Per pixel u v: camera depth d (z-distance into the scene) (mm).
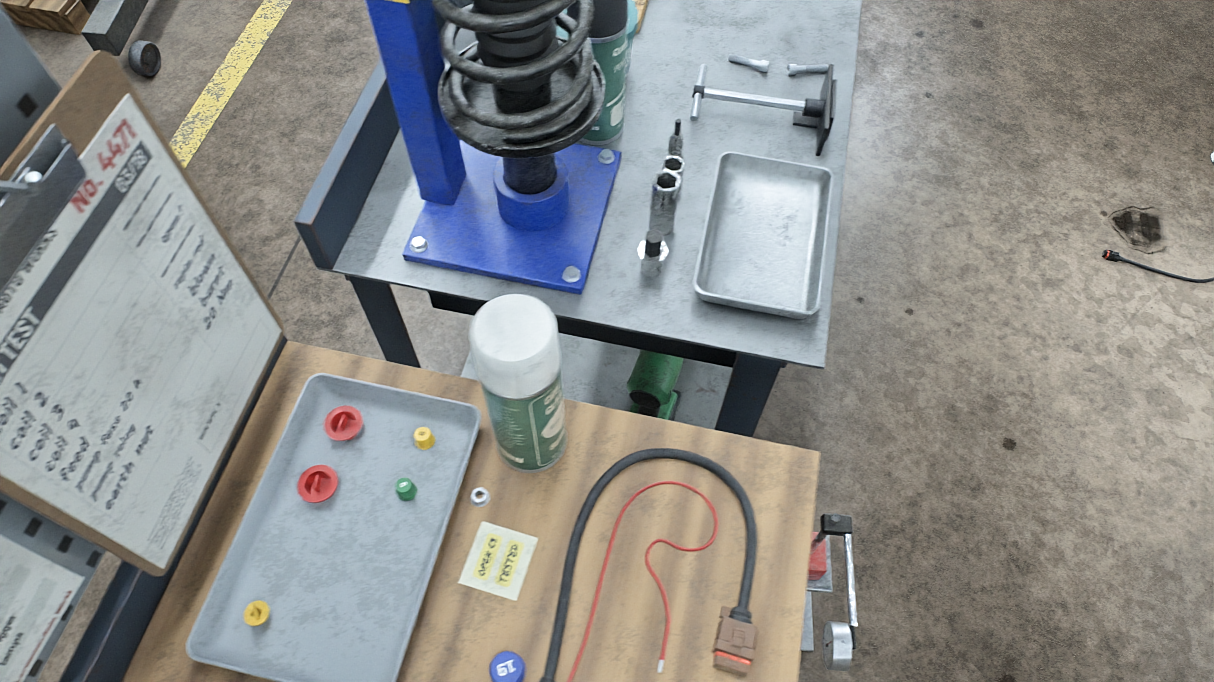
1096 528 1637
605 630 689
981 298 1912
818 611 1551
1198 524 1642
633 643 684
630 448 772
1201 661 1512
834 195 954
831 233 926
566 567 706
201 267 604
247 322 680
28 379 465
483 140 760
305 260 1952
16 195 418
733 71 1057
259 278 1925
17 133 469
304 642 679
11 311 445
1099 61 2319
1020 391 1790
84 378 508
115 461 552
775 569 715
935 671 1499
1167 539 1627
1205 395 1788
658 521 736
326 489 743
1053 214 2039
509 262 888
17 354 454
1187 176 2106
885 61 2313
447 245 899
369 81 930
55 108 448
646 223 932
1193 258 1974
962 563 1599
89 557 600
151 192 535
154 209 541
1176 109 2226
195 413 632
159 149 535
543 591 704
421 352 1828
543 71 687
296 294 1903
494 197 934
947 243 1992
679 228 928
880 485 1679
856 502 1660
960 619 1546
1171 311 1898
